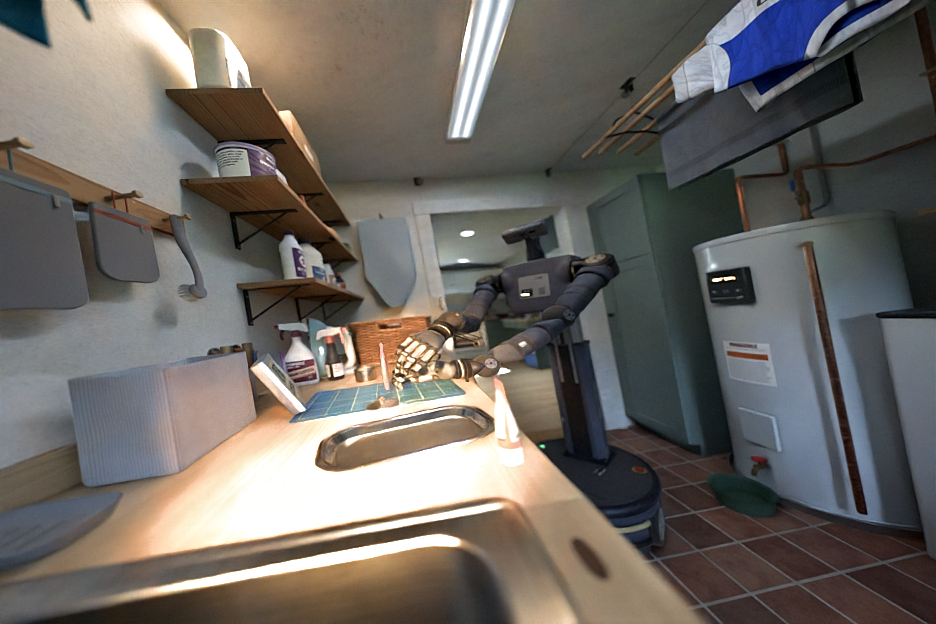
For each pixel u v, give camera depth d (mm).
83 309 451
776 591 815
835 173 1227
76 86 502
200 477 375
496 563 201
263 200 838
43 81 452
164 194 654
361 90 1102
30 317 387
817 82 710
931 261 1041
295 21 831
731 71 717
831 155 1229
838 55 582
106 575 225
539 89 1190
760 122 833
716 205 1563
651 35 994
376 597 220
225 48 741
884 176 1107
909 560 863
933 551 855
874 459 964
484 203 1872
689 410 1501
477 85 1078
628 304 1752
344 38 895
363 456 385
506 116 1337
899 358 854
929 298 1058
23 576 236
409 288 1756
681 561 935
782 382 1087
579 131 1516
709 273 1236
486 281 1245
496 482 298
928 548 864
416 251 1837
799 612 758
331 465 347
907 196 1066
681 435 1533
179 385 417
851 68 677
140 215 564
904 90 1034
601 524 229
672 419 1582
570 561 199
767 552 935
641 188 1521
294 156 1021
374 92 1118
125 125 585
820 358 1010
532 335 762
